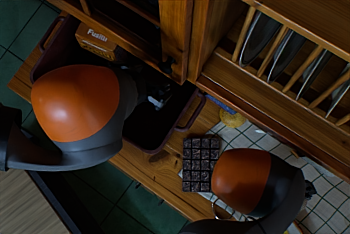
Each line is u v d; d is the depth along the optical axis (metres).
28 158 0.744
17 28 2.532
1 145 0.714
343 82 0.737
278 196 0.870
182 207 1.361
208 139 1.366
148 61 0.981
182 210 1.360
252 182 0.885
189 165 1.365
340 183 1.296
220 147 1.367
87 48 1.358
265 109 0.933
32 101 0.714
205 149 1.363
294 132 0.917
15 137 0.747
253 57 0.919
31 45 2.502
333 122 0.896
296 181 0.873
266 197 0.883
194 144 1.371
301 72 0.796
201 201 1.354
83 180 2.342
